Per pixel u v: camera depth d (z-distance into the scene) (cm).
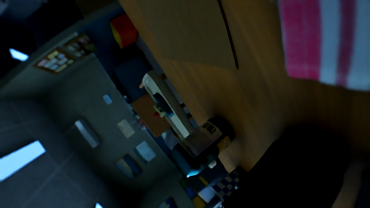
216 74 18.6
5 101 166.4
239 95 17.1
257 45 10.6
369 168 6.2
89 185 284.3
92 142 329.5
